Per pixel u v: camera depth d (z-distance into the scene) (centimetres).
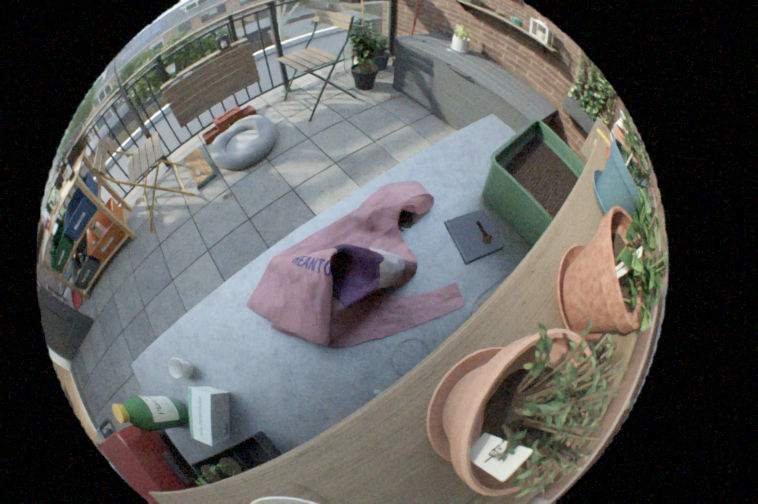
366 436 19.7
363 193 59.7
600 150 31.8
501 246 54.3
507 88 123.7
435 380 21.1
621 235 15.9
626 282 14.3
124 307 139.3
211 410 38.0
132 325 135.2
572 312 20.3
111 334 132.1
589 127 96.3
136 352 129.2
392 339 49.6
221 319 51.2
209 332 50.3
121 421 23.6
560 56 75.5
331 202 158.5
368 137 176.0
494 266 53.6
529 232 51.8
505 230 56.3
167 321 136.7
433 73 150.3
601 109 77.2
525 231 52.9
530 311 22.7
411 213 57.5
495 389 13.4
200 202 162.8
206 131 178.9
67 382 102.3
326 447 19.4
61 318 89.2
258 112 190.4
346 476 18.3
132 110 105.2
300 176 165.6
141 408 30.3
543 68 103.3
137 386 121.0
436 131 177.7
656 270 7.7
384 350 48.9
